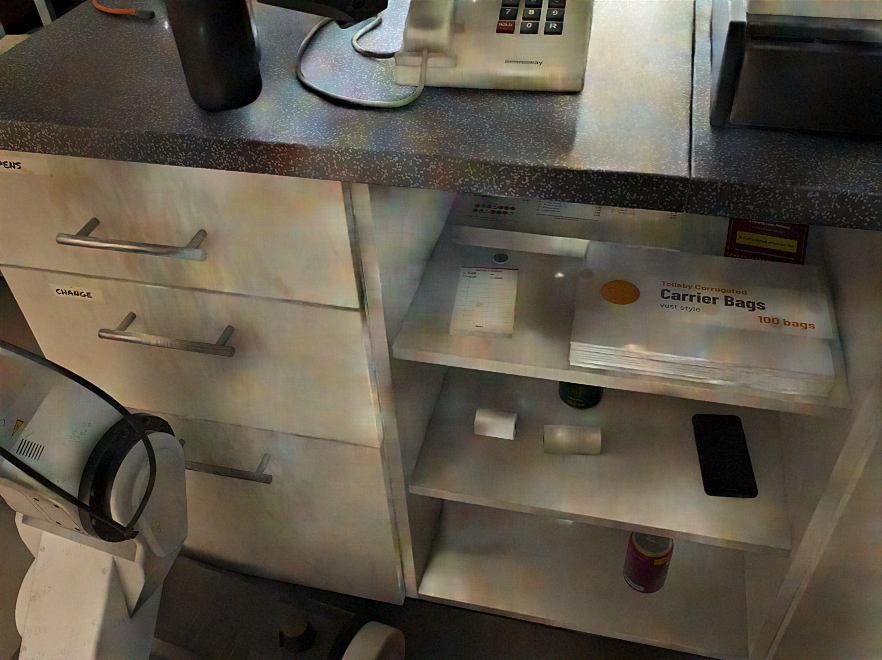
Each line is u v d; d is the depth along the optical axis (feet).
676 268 3.175
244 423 3.433
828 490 2.956
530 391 4.032
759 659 3.813
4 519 5.094
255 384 3.239
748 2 2.139
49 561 2.999
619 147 2.295
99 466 2.675
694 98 2.511
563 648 4.307
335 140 2.395
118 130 2.510
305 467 3.542
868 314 2.706
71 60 2.940
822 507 3.024
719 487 3.506
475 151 2.311
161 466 2.823
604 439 3.776
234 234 2.730
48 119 2.580
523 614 4.052
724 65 2.201
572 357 2.921
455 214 3.550
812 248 3.421
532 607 4.075
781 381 2.764
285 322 2.958
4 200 2.883
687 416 3.864
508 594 4.135
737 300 3.005
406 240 3.076
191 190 2.646
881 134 2.176
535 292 3.272
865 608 3.265
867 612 3.279
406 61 2.579
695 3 3.127
